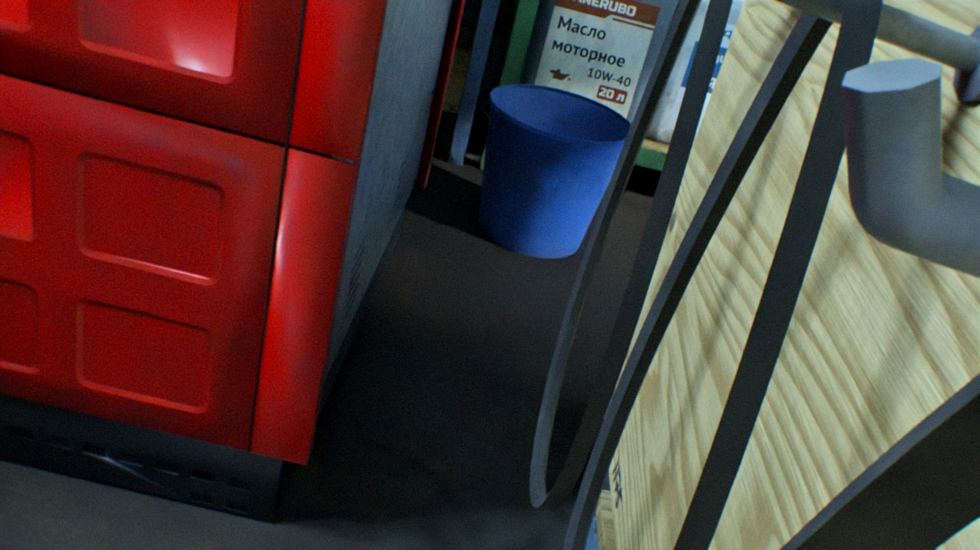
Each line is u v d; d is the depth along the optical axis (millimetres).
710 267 604
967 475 191
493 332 1473
